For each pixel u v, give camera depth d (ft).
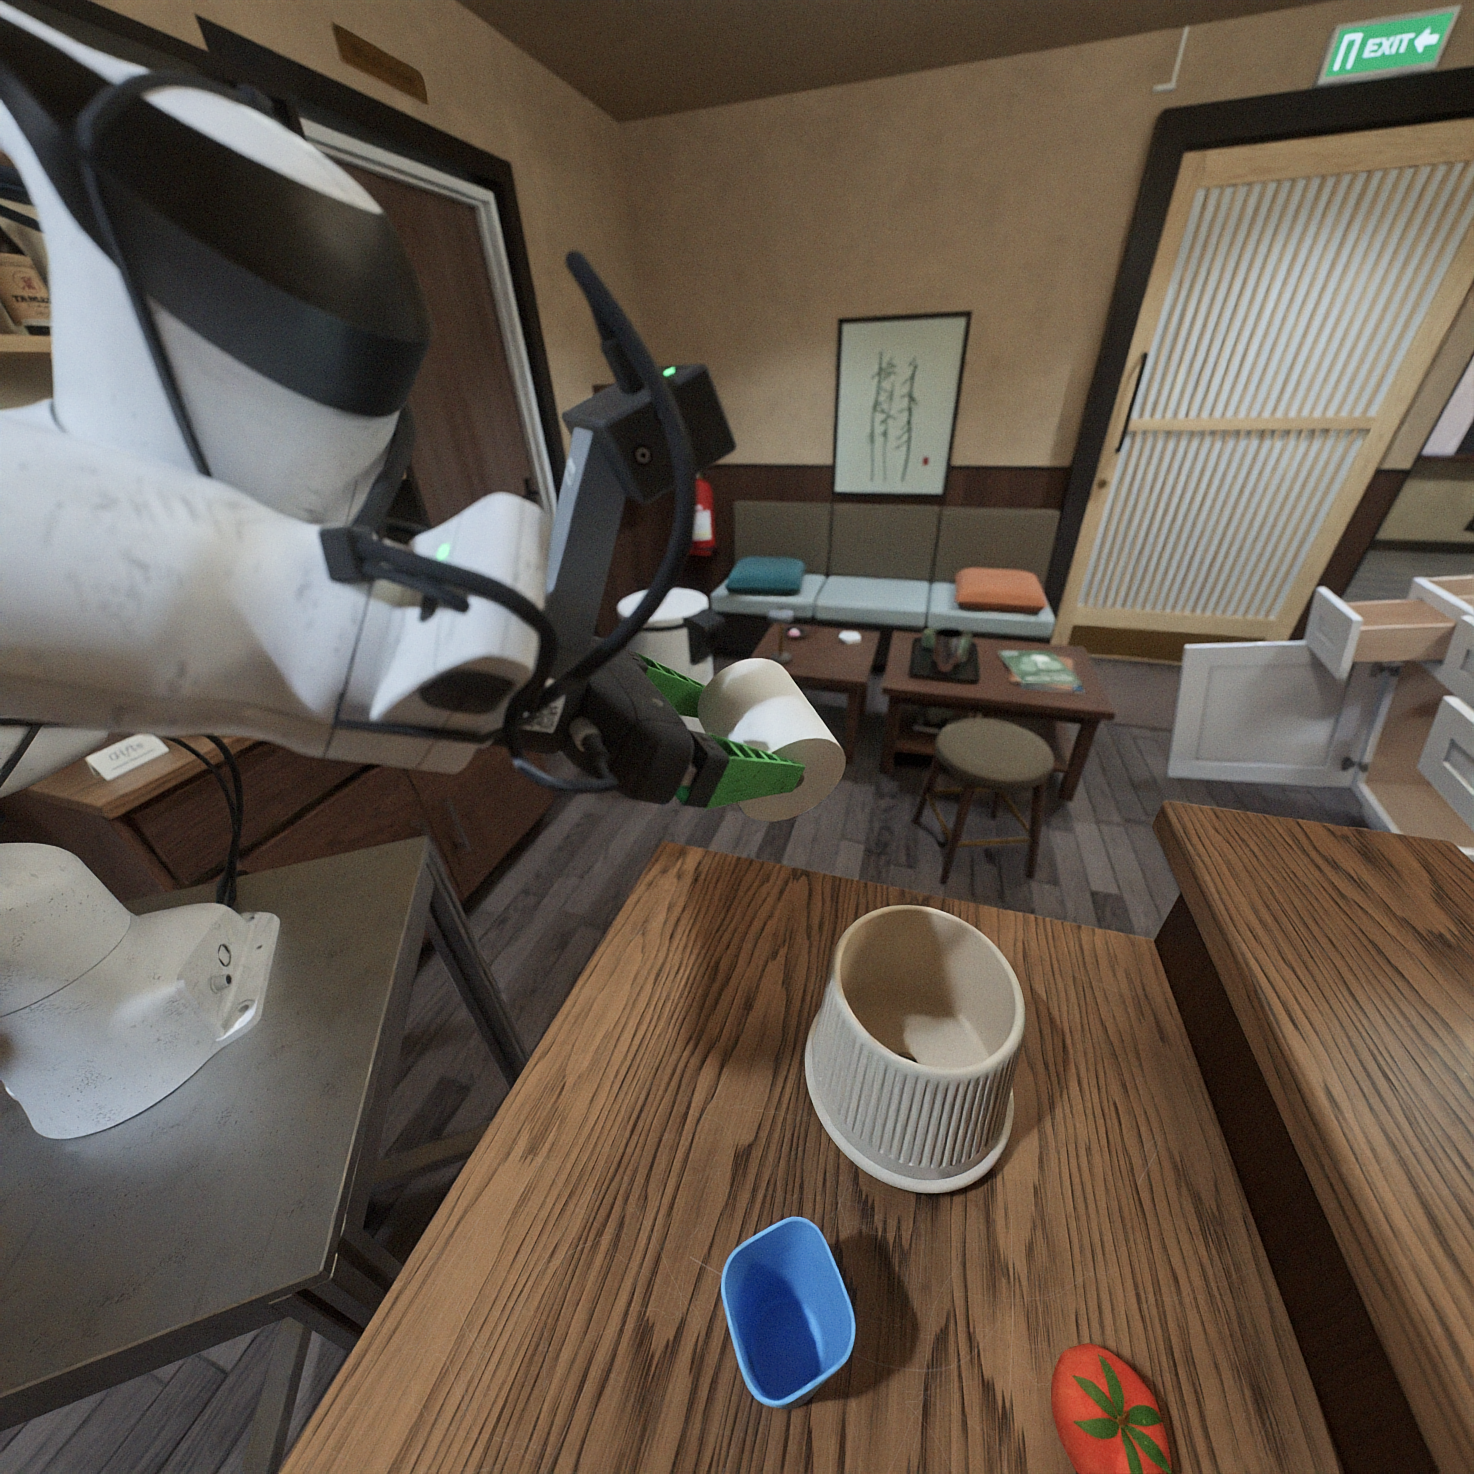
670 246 9.117
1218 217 7.161
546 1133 1.504
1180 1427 1.058
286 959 1.988
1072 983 1.824
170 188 0.497
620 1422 1.083
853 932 1.449
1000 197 7.727
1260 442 8.124
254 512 0.590
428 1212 3.692
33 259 3.283
